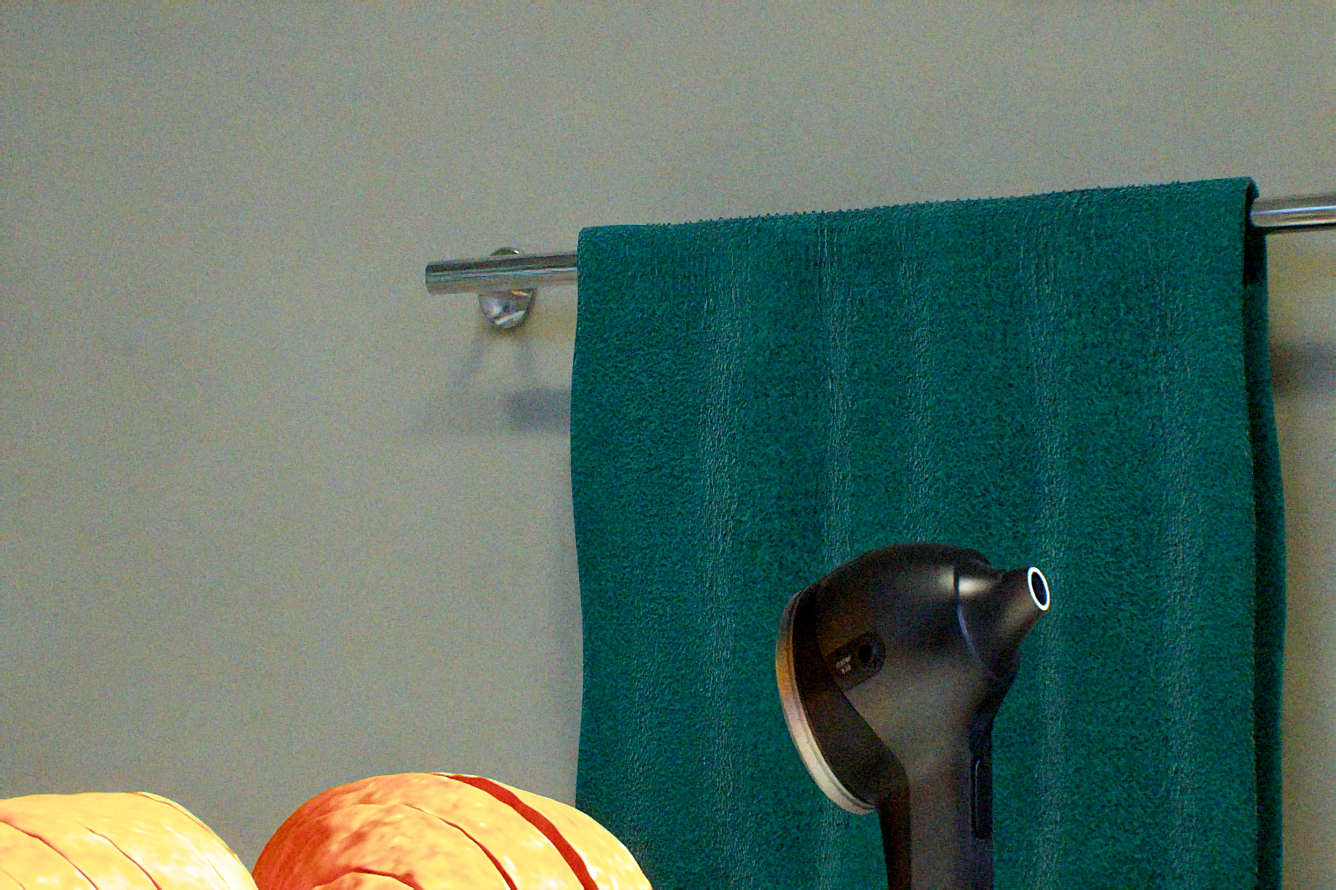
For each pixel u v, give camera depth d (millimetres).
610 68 2325
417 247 2385
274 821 2415
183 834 527
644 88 2313
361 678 2390
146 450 2476
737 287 2174
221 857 527
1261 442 2061
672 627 2192
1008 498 2099
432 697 2364
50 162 2524
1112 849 2056
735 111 2283
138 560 2475
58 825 512
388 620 2382
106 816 525
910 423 2125
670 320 2202
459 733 2354
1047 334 2089
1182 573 2045
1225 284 2040
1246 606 2025
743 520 2157
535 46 2351
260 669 2426
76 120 2515
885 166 2234
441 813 581
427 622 2369
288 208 2432
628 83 2319
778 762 2143
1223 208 2044
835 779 864
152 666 2466
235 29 2458
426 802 584
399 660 2377
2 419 2533
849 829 2116
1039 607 848
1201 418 2039
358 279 2405
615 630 2214
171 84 2480
